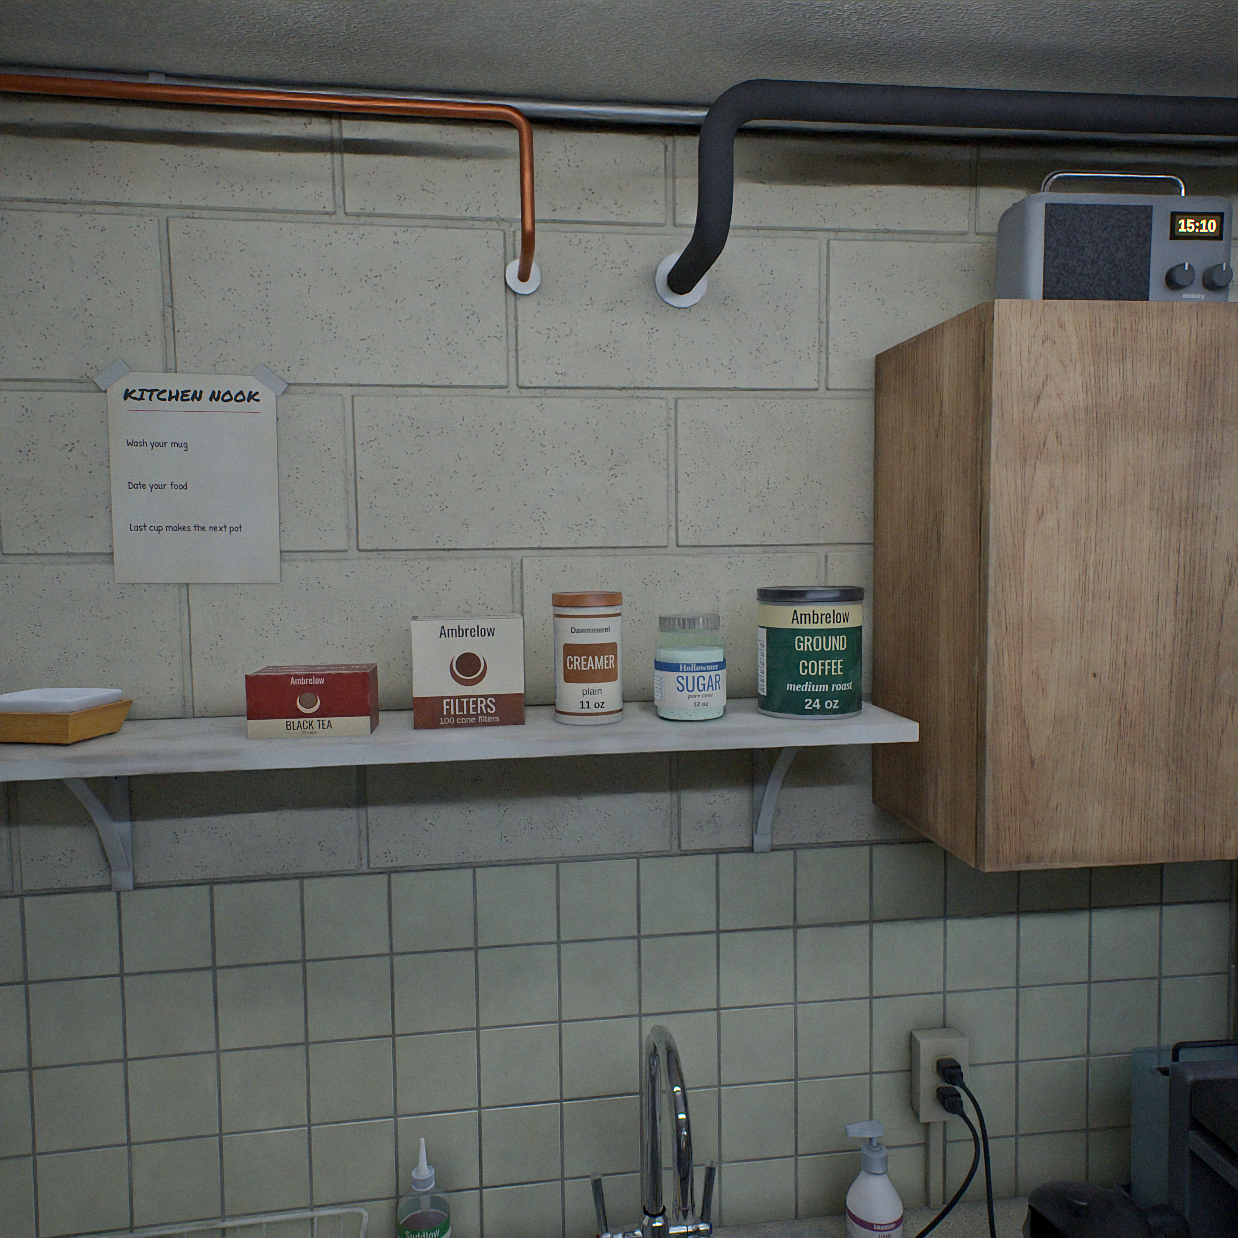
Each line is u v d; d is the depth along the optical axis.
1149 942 1.430
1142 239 1.158
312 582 1.231
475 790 1.279
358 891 1.267
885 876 1.366
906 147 1.292
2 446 1.171
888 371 1.265
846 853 1.356
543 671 1.279
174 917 1.238
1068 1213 1.062
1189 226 1.166
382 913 1.273
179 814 1.229
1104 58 1.107
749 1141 1.368
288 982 1.264
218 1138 1.268
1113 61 1.114
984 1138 1.249
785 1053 1.366
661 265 1.255
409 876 1.275
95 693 1.126
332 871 1.263
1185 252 1.169
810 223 1.282
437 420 1.237
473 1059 1.305
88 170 1.161
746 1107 1.364
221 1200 1.275
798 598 1.133
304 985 1.268
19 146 1.149
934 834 1.168
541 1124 1.325
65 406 1.177
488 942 1.296
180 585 1.213
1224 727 1.083
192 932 1.243
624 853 1.315
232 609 1.220
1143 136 1.278
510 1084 1.315
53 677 1.198
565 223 1.244
